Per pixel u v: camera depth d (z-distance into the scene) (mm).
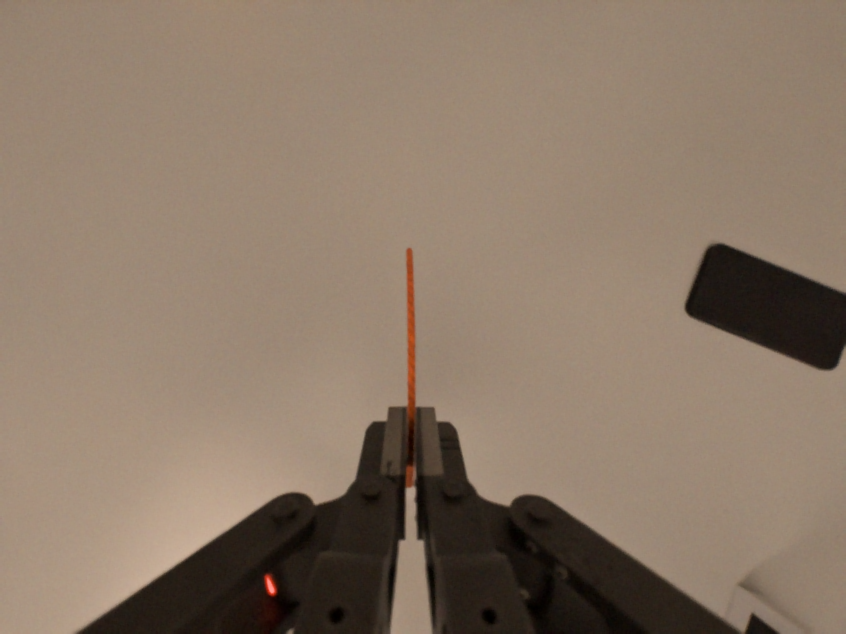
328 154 336
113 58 335
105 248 327
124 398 322
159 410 322
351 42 341
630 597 61
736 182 345
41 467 318
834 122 350
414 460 125
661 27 350
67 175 329
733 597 326
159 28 337
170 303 326
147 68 335
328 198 334
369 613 53
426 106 340
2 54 332
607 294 337
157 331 325
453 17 345
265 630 73
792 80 351
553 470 329
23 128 330
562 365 333
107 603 314
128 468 319
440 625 63
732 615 323
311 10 342
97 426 320
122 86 334
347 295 331
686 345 337
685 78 348
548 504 80
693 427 334
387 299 332
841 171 348
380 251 333
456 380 330
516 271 336
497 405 330
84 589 314
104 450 319
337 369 328
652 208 342
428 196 337
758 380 337
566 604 78
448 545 70
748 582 329
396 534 84
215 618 61
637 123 345
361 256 333
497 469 327
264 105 337
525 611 54
